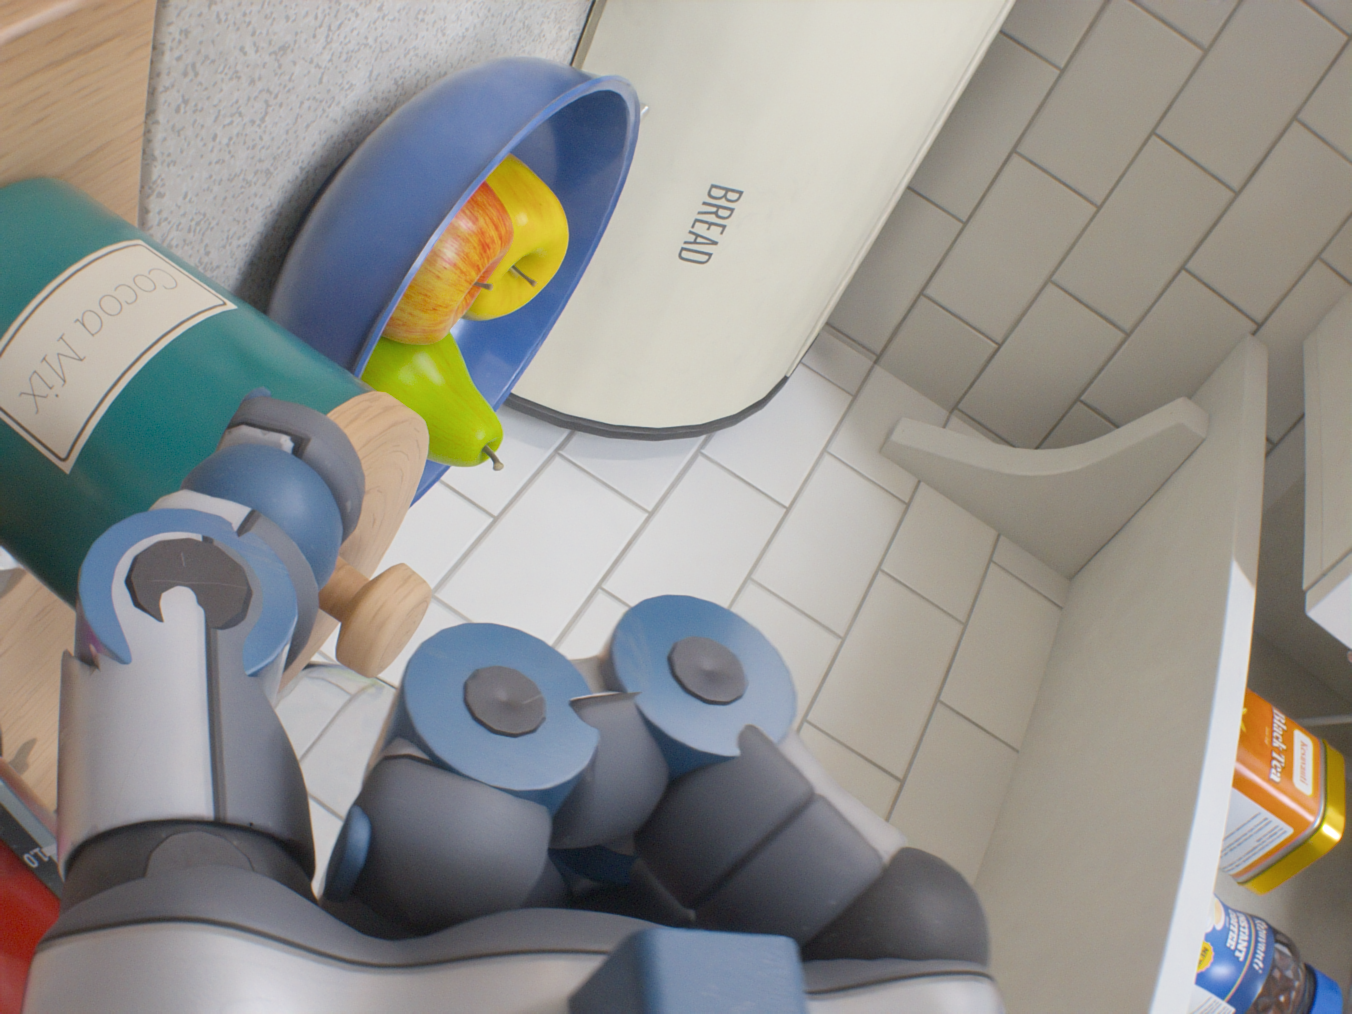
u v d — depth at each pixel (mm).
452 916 106
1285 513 893
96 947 87
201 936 87
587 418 790
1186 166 764
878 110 627
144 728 111
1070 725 719
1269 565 929
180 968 84
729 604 782
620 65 596
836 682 770
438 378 483
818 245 713
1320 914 787
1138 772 577
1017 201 848
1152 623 686
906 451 915
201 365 252
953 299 926
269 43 349
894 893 118
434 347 486
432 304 432
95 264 259
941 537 892
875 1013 105
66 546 247
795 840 119
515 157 511
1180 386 870
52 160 285
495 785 110
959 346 949
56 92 269
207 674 118
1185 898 457
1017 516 900
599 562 768
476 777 110
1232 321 815
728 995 80
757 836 120
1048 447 965
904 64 603
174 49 305
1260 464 697
